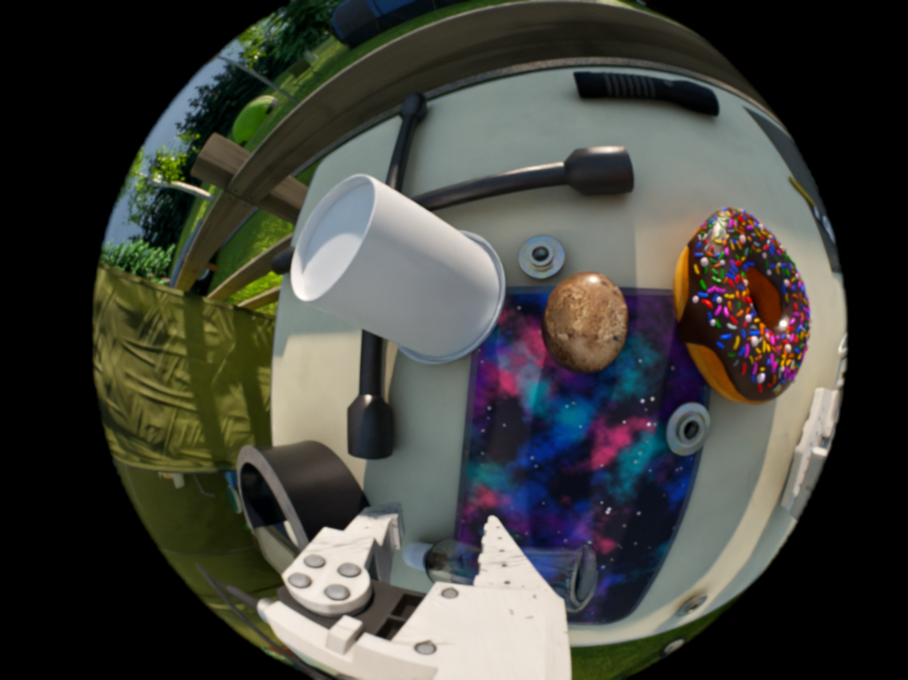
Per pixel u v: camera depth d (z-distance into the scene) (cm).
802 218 6.3
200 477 129.0
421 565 12.9
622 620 8.6
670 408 11.5
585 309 11.0
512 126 18.8
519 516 13.7
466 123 20.9
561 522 12.6
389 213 8.5
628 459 12.0
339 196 10.4
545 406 14.4
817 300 6.0
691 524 9.3
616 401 12.9
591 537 11.7
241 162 39.6
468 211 18.9
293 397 24.0
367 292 9.0
